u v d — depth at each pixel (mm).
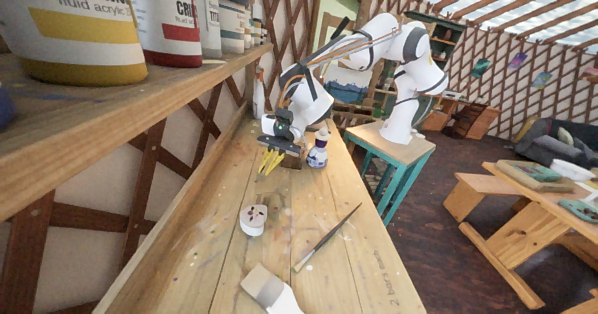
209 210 468
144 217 744
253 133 853
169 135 769
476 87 4531
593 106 4182
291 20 1402
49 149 71
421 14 2671
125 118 104
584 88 4110
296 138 563
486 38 3934
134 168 657
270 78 1458
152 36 174
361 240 477
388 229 1640
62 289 522
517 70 4249
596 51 3857
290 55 1613
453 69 4232
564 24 3412
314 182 638
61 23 98
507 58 4166
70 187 492
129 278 280
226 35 341
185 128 843
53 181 73
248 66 955
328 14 1323
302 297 348
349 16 2161
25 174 65
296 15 1425
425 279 1319
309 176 661
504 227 1468
